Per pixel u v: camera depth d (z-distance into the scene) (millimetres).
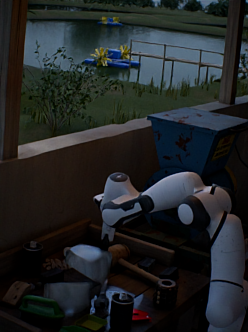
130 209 2168
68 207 2833
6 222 2480
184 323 2535
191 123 2802
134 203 2152
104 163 3013
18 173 2481
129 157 3202
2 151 2407
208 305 1927
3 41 2311
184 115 2977
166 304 2287
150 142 3359
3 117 2374
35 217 2638
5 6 2277
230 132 2899
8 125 2399
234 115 4323
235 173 4588
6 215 2471
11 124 2413
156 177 2951
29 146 2663
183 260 3415
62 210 2797
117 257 2549
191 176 2038
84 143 2836
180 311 2333
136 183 3325
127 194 2300
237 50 4198
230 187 3077
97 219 3069
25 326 1924
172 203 2088
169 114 2964
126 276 2522
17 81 2385
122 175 2332
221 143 2854
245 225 3175
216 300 1914
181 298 2371
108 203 2246
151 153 3397
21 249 2465
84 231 2837
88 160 2890
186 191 2025
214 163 2917
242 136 4550
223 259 1930
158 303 2290
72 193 2837
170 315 2258
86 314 2140
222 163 3020
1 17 2297
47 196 2680
